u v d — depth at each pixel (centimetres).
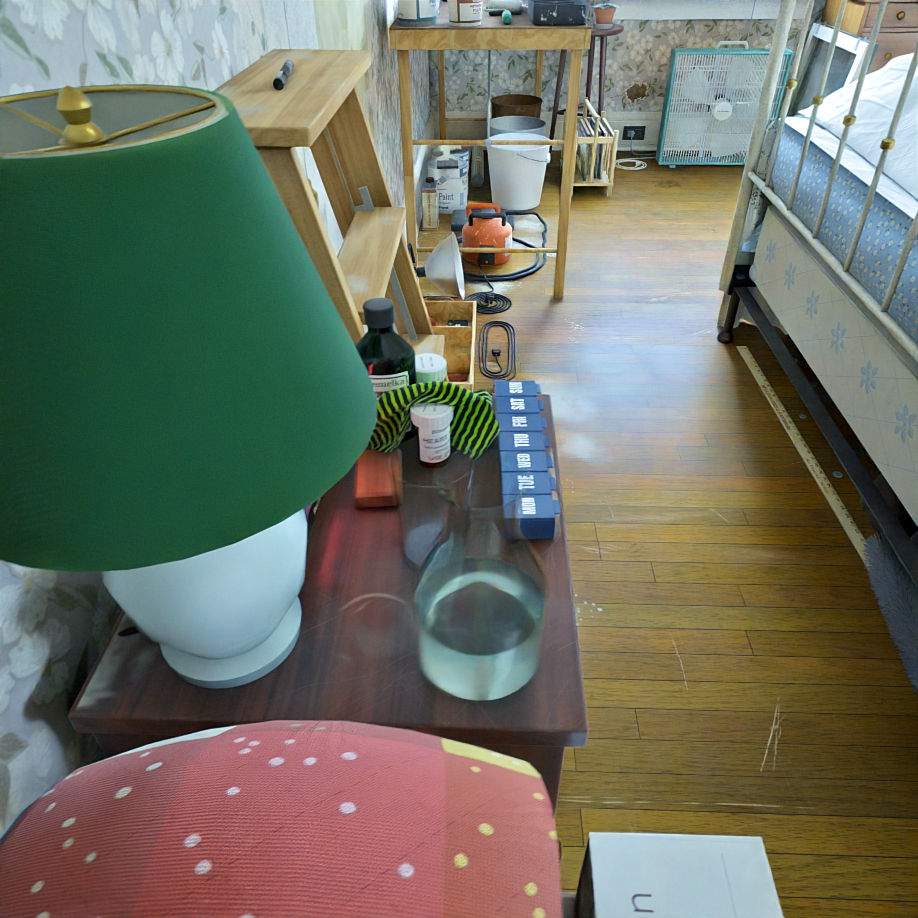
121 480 32.6
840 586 143.5
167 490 33.2
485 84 375.5
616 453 178.2
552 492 68.6
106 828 27.1
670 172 358.0
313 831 25.8
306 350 36.9
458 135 389.2
